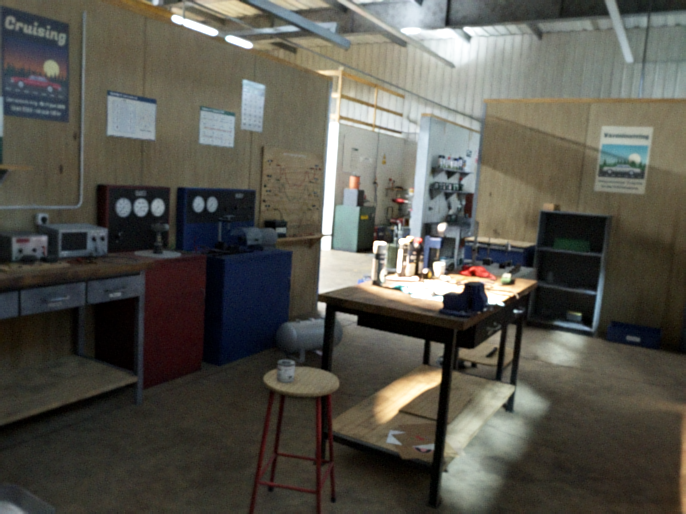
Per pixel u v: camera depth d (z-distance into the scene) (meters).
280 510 2.514
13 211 3.343
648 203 6.009
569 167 6.381
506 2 10.042
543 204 6.555
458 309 2.558
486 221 6.906
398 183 14.380
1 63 3.172
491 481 2.895
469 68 13.401
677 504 2.783
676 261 5.918
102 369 3.548
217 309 4.288
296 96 5.598
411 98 14.196
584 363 5.077
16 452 2.832
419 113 14.120
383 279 3.229
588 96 12.149
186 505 2.498
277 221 5.319
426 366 4.076
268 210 5.408
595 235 6.288
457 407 3.311
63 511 2.383
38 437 3.005
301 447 3.121
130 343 3.746
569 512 2.654
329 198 11.807
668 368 5.096
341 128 11.694
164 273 3.771
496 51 13.054
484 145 6.847
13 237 3.049
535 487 2.864
